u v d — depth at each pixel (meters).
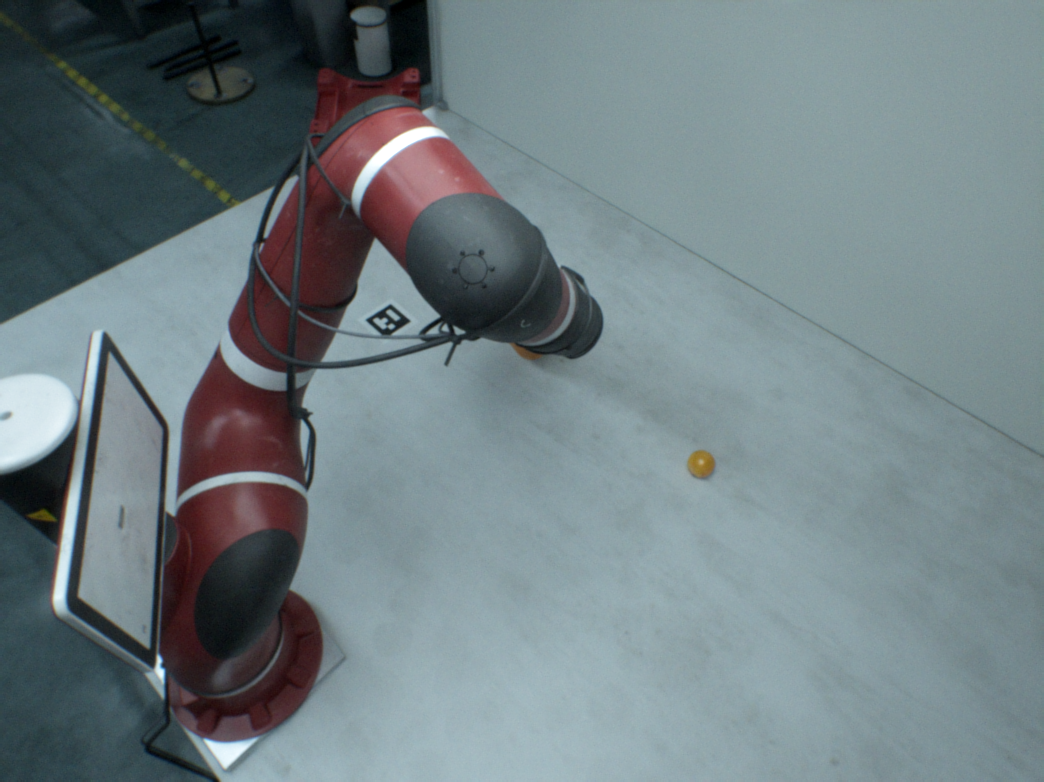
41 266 2.526
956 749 0.933
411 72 3.264
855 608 1.048
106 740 1.593
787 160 1.250
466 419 1.231
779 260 1.387
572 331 0.689
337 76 3.251
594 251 1.523
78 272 2.515
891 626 1.033
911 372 1.324
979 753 0.931
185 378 1.260
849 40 1.063
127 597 0.538
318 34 3.339
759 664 0.990
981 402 1.258
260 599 0.672
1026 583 1.085
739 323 1.407
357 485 1.140
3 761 1.558
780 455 1.213
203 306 1.371
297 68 3.460
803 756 0.919
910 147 1.091
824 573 1.080
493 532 1.099
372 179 0.536
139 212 2.734
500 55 1.601
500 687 0.956
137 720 1.621
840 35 1.068
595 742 0.919
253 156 2.993
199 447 0.722
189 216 2.732
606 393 1.281
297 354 0.698
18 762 1.558
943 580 1.082
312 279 0.637
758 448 1.220
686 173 1.424
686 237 1.524
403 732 0.916
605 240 1.548
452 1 1.609
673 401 1.276
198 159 2.963
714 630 1.018
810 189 1.251
